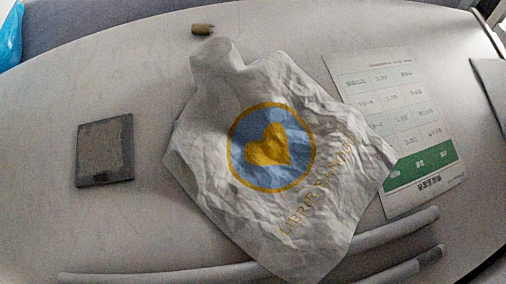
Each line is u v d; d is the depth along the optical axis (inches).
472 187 14.36
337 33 18.88
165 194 14.38
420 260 11.97
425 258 11.98
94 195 14.21
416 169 14.85
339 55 17.93
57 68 17.87
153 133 15.72
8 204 13.55
